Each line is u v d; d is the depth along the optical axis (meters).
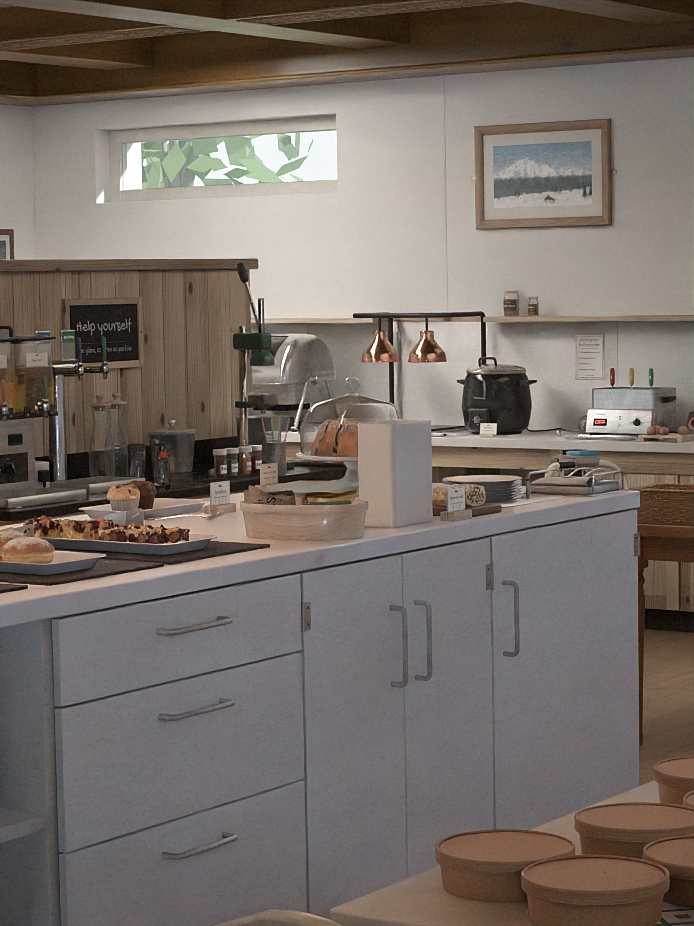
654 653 9.891
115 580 4.235
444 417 11.793
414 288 11.851
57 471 7.857
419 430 5.123
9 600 3.988
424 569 5.019
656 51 10.619
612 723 5.739
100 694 4.157
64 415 7.861
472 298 11.665
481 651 5.222
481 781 5.237
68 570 4.314
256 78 11.864
